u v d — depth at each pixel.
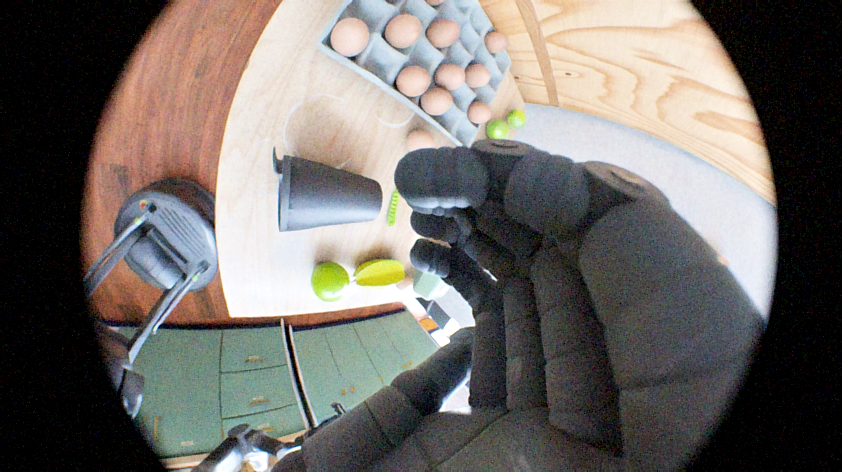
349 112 0.192
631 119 0.210
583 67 0.194
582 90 0.250
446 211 0.050
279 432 0.424
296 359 0.924
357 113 0.199
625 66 0.126
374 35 0.126
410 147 0.253
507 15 0.175
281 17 0.073
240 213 0.158
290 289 0.259
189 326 0.504
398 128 0.249
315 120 0.171
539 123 0.416
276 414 0.497
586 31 0.122
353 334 1.413
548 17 0.139
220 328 0.679
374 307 1.762
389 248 0.373
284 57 0.105
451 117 0.280
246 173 0.144
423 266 0.073
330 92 0.162
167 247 0.261
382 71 0.175
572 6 0.096
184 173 0.343
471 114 0.275
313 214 0.162
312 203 0.155
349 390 0.934
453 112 0.269
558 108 0.373
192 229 0.344
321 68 0.138
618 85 0.170
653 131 0.182
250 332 0.795
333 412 0.738
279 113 0.138
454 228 0.064
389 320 1.798
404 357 1.436
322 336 1.224
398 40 0.137
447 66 0.187
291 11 0.074
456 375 0.054
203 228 0.379
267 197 0.176
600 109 0.260
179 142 0.275
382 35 0.140
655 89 0.112
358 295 0.382
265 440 0.212
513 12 0.163
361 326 1.544
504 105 0.362
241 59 0.302
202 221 0.371
